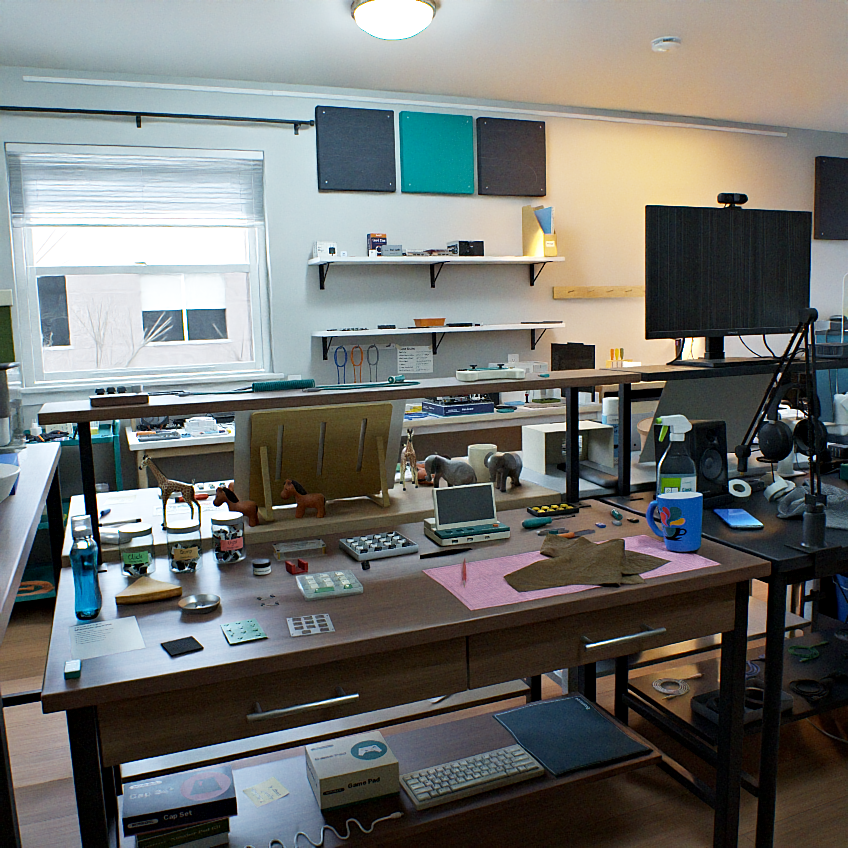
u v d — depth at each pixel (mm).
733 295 2012
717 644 2379
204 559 1643
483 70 3877
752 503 1969
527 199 4568
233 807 1505
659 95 4402
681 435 1853
